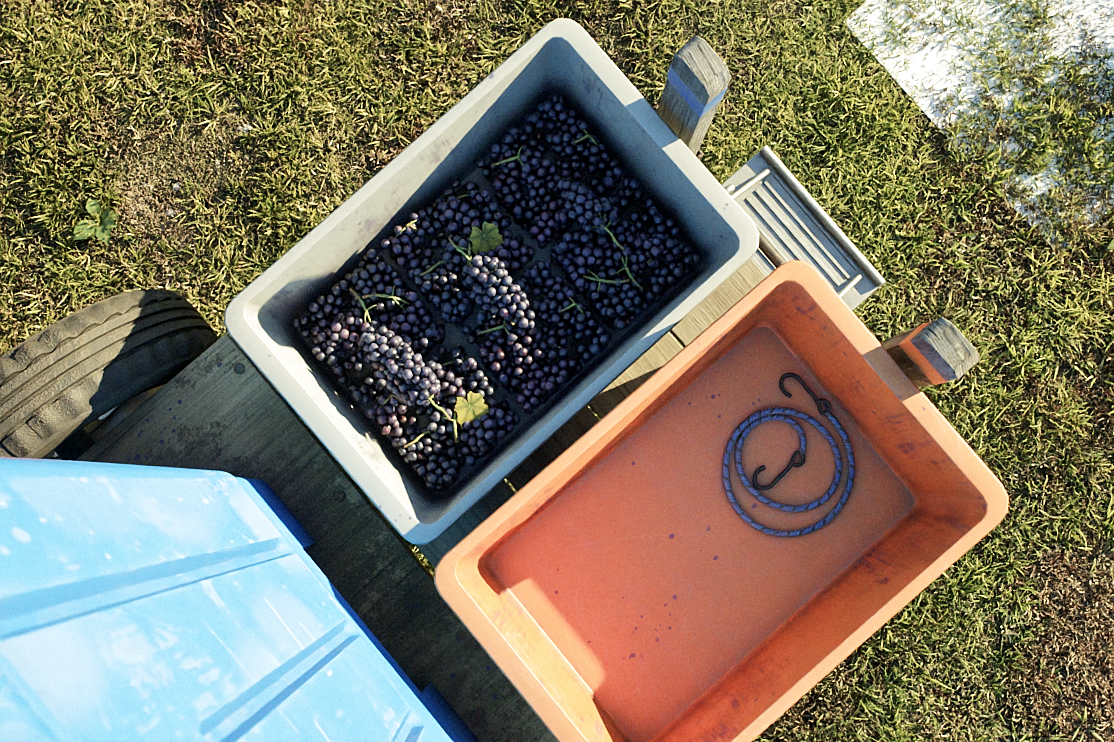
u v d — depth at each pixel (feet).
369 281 5.718
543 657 5.345
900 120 7.986
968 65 8.021
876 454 5.660
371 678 4.647
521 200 5.810
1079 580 7.775
